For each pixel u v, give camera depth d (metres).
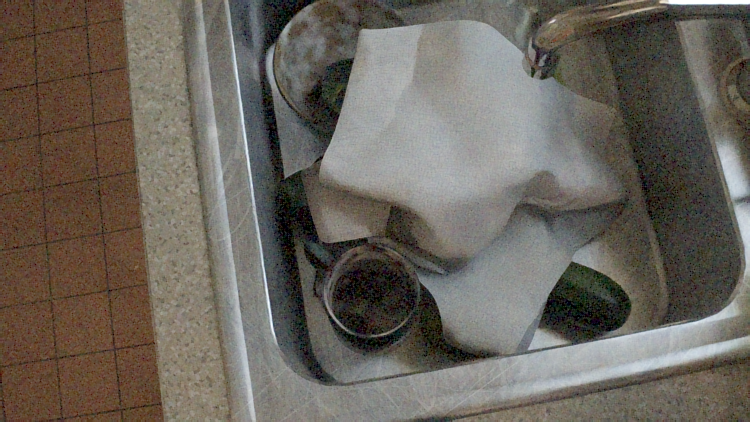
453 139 0.827
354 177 0.815
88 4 1.846
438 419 0.730
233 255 0.768
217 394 0.738
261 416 0.731
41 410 1.620
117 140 1.764
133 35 0.827
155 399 1.627
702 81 0.812
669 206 0.903
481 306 0.852
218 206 0.778
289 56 0.961
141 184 0.788
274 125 0.979
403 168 0.816
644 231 0.948
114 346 1.653
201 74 0.812
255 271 0.764
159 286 0.763
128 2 0.836
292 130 0.978
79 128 1.771
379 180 0.811
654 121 0.909
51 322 1.665
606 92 0.991
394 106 0.842
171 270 0.767
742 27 0.827
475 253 0.857
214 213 0.776
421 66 0.843
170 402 0.736
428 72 0.840
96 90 1.793
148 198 0.784
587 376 0.738
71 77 1.801
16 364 1.643
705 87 0.810
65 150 1.758
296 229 0.948
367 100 0.853
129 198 1.731
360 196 0.820
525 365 0.742
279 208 0.930
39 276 1.689
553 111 0.870
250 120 0.844
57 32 1.829
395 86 0.847
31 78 1.801
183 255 0.770
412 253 0.866
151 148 0.797
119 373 1.640
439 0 1.017
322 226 0.850
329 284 0.850
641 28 0.906
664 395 0.737
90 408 1.622
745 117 0.800
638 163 0.963
